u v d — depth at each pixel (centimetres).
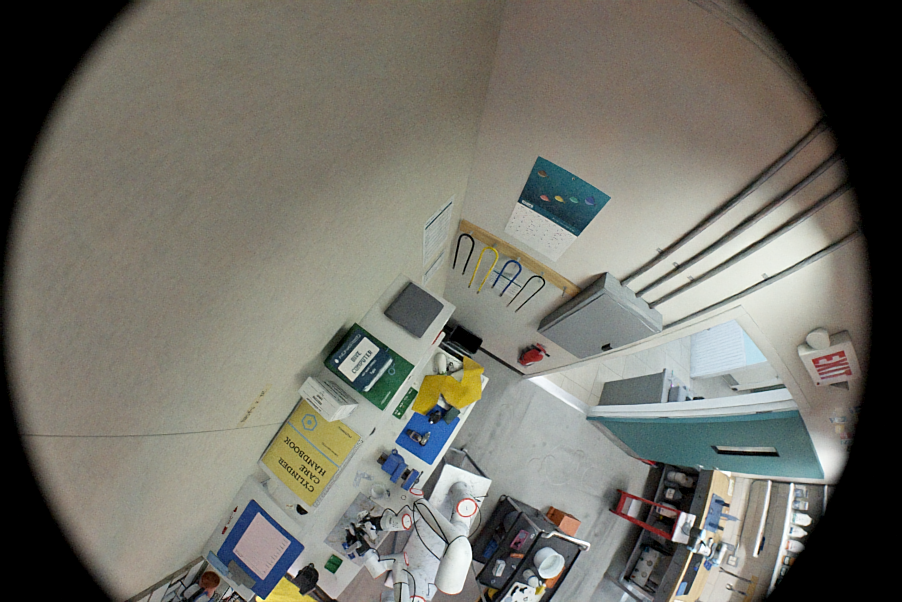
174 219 13.4
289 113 17.8
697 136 26.5
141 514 13.9
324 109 21.0
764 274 30.7
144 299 13.3
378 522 80.3
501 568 113.0
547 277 98.5
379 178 39.5
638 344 91.8
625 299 71.9
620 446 196.9
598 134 43.1
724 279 42.8
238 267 23.6
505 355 215.0
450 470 117.0
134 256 11.0
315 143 23.4
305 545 88.2
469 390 134.1
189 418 23.3
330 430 54.3
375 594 128.0
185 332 19.5
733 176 25.4
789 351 31.2
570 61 32.1
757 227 26.8
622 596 115.5
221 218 18.3
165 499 19.4
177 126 9.3
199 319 20.9
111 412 10.9
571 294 97.0
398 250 66.3
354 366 52.2
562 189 63.1
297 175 24.3
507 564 118.2
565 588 131.6
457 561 52.9
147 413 15.9
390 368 60.9
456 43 28.3
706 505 95.4
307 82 16.7
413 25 19.8
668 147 33.4
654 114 30.1
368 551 73.9
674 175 37.0
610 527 161.7
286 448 50.6
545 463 196.9
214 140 13.0
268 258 27.7
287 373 46.3
